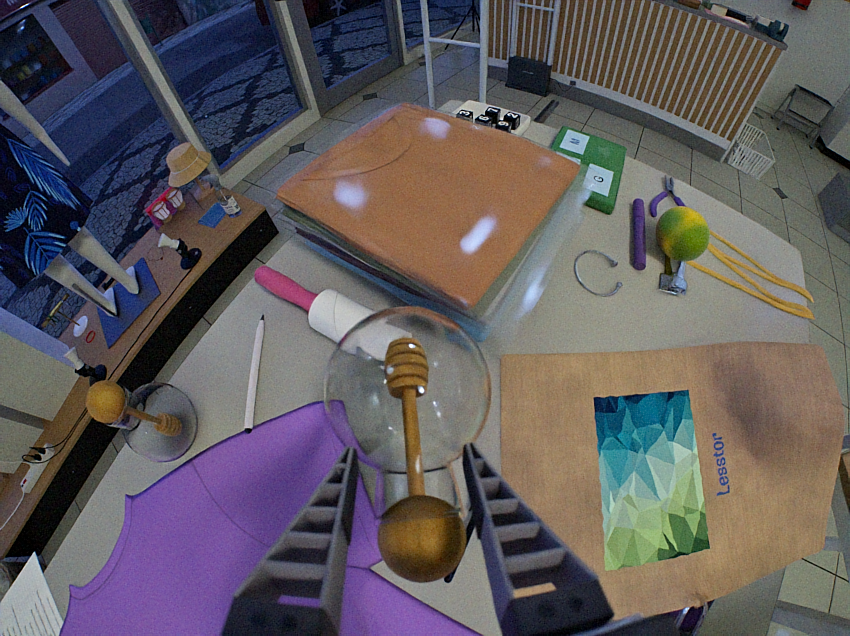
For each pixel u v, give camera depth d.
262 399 0.345
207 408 0.342
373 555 0.261
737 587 0.193
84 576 0.232
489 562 0.097
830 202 1.465
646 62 1.626
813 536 0.194
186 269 1.337
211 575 0.245
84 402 1.037
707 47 1.300
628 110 1.979
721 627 0.182
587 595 0.070
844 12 1.216
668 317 0.355
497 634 0.218
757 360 0.260
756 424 0.243
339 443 0.313
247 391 0.350
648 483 0.265
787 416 0.213
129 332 1.198
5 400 0.779
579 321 0.363
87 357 1.152
